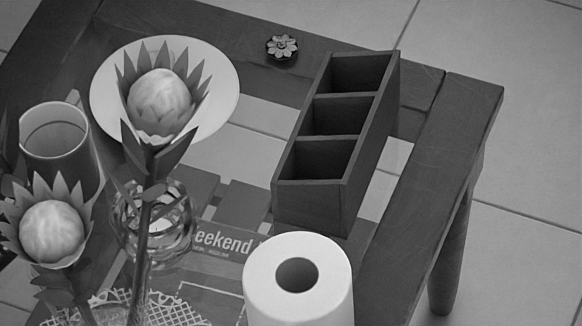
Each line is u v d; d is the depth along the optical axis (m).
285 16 2.463
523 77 2.388
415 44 2.427
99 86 1.818
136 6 1.902
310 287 1.626
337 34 2.441
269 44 1.851
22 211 1.296
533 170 2.295
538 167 2.297
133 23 1.887
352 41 2.433
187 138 1.377
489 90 1.821
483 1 2.471
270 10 2.470
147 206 1.416
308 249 1.591
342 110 1.735
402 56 2.415
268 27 1.879
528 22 2.446
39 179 1.283
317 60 1.850
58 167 1.675
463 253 2.059
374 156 1.740
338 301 1.557
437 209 1.734
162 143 1.337
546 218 2.249
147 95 1.301
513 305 2.173
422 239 1.713
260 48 1.862
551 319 2.160
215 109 1.802
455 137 1.786
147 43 1.850
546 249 2.221
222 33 1.876
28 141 1.722
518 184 2.282
